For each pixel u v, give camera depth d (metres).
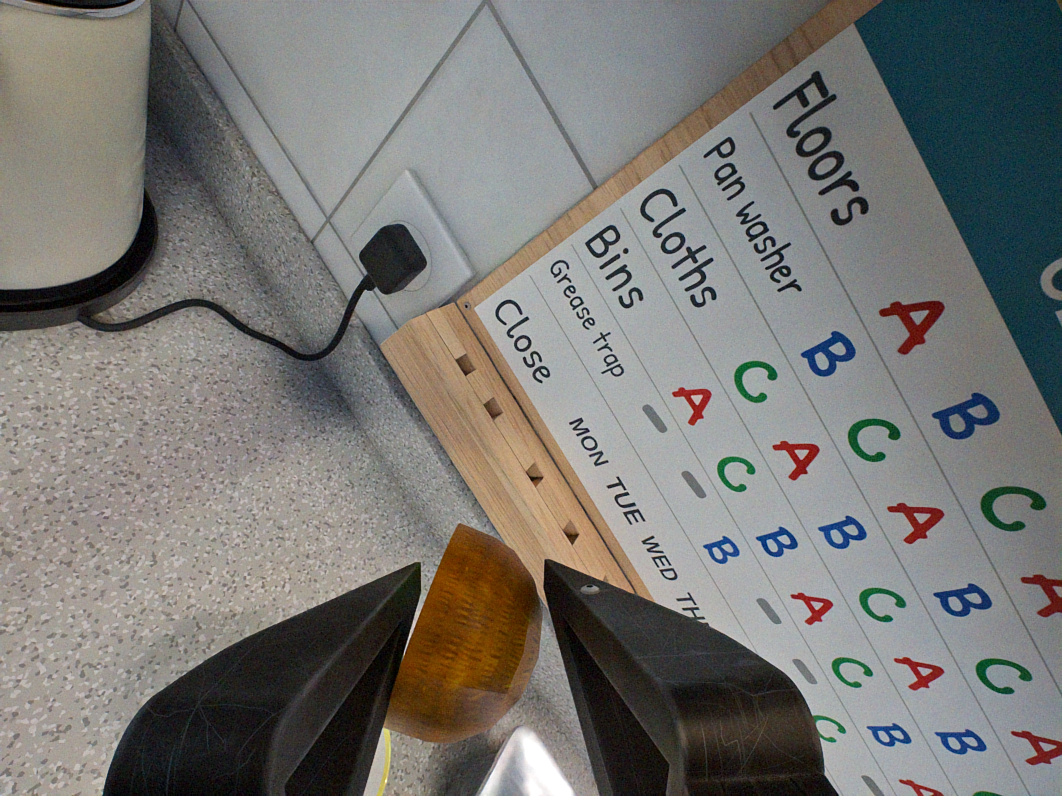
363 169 0.335
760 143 0.200
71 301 0.302
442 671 0.106
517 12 0.242
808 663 0.291
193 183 0.411
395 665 0.110
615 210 0.242
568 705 0.445
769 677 0.066
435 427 0.315
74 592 0.269
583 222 0.254
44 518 0.272
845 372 0.218
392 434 0.417
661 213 0.231
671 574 0.319
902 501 0.227
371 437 0.436
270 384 0.393
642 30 0.218
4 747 0.233
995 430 0.198
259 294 0.416
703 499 0.283
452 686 0.106
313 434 0.403
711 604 0.312
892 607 0.250
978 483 0.209
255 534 0.344
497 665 0.110
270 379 0.394
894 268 0.194
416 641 0.107
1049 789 0.246
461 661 0.107
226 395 0.366
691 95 0.218
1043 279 0.173
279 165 0.377
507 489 0.303
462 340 0.313
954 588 0.231
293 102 0.343
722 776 0.059
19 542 0.261
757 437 0.251
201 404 0.351
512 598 0.118
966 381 0.197
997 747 0.251
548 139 0.260
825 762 0.315
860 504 0.238
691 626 0.084
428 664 0.106
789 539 0.265
